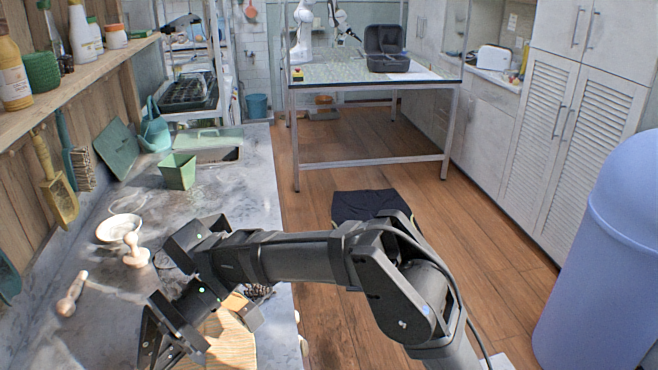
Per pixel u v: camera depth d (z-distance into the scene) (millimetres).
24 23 717
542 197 2012
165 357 506
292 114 2436
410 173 3004
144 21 1777
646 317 1083
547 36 1812
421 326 363
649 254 994
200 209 1025
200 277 518
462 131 2828
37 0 765
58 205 790
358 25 4018
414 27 3460
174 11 3556
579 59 1626
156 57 1990
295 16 2796
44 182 733
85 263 818
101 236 894
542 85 1914
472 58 2748
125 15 1496
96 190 1052
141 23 1727
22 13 706
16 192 683
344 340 1634
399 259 418
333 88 2395
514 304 1795
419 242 408
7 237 638
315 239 400
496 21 2966
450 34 2953
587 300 1216
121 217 958
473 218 2456
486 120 2490
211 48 2077
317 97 4147
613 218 1084
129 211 1012
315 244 418
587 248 1209
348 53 3262
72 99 935
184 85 1757
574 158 1757
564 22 1678
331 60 2987
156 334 487
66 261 820
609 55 1450
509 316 1730
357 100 4445
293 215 2487
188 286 539
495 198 2481
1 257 547
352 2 3882
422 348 394
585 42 1573
